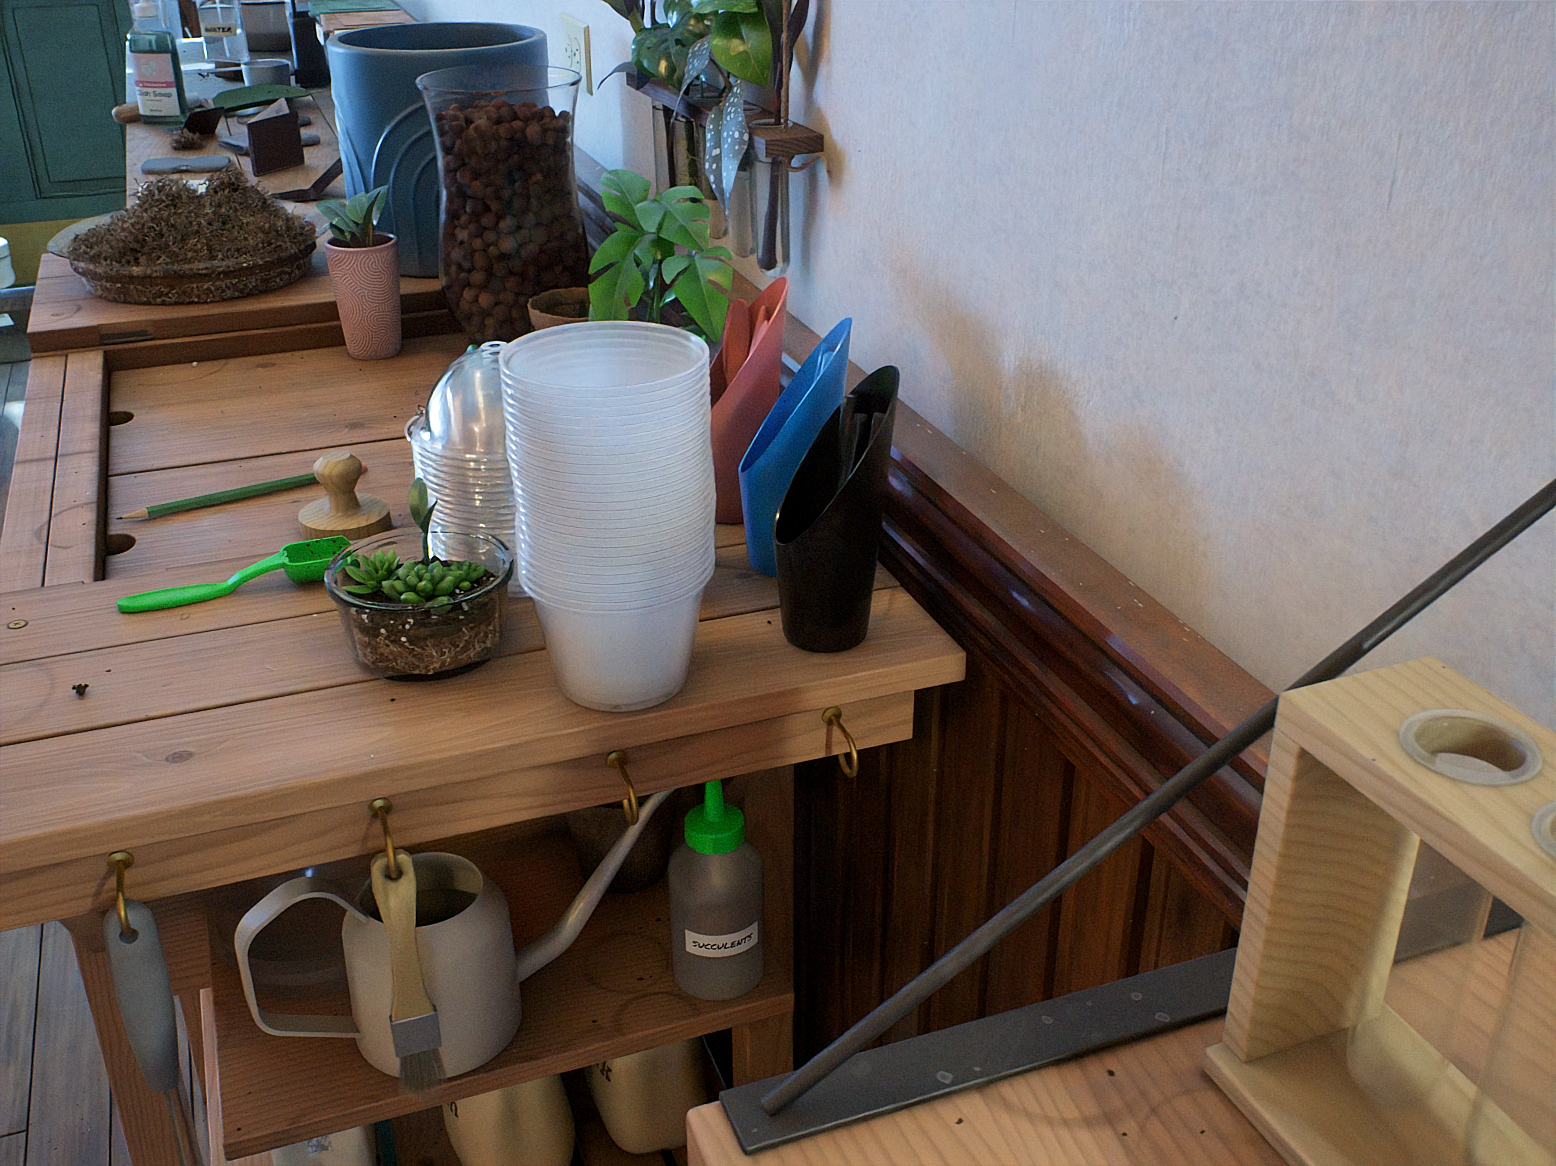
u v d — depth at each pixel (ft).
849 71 3.248
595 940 3.258
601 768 2.631
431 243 4.736
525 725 2.512
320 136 7.760
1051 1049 1.441
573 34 5.343
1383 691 1.258
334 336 4.601
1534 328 1.666
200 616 2.841
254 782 2.368
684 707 2.562
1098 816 2.664
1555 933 1.032
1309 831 1.296
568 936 3.096
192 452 3.873
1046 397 2.688
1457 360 1.778
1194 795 2.328
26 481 3.556
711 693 2.600
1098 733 2.551
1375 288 1.884
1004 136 2.678
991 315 2.830
